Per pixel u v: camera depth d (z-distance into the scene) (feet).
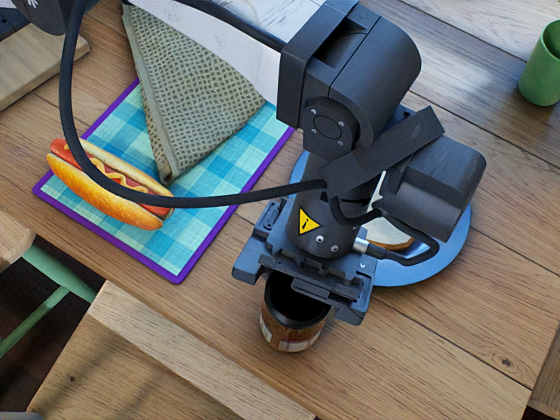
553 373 3.020
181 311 2.037
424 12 2.740
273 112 2.419
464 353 2.036
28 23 2.473
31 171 2.239
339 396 1.945
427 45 2.648
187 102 2.339
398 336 2.048
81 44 2.448
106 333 2.963
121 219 2.078
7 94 2.315
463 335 2.064
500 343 2.060
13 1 1.539
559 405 2.950
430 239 1.455
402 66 1.221
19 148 2.280
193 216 2.188
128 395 2.839
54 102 2.384
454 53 2.638
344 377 1.973
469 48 2.657
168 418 2.804
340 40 1.230
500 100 2.537
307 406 1.950
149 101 2.328
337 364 1.991
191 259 2.112
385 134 1.268
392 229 2.165
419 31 2.683
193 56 2.388
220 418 2.819
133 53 2.450
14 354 4.317
